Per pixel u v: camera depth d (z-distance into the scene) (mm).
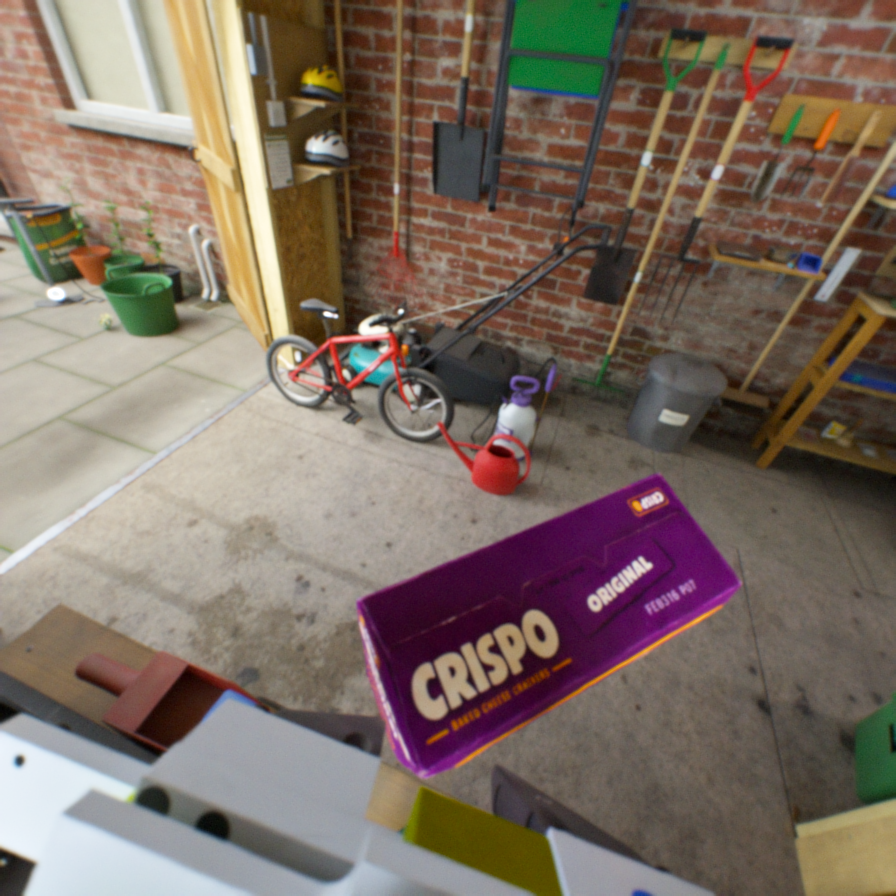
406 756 162
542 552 181
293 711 125
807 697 1402
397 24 1854
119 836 68
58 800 87
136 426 2081
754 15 1550
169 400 2261
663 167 1887
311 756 99
